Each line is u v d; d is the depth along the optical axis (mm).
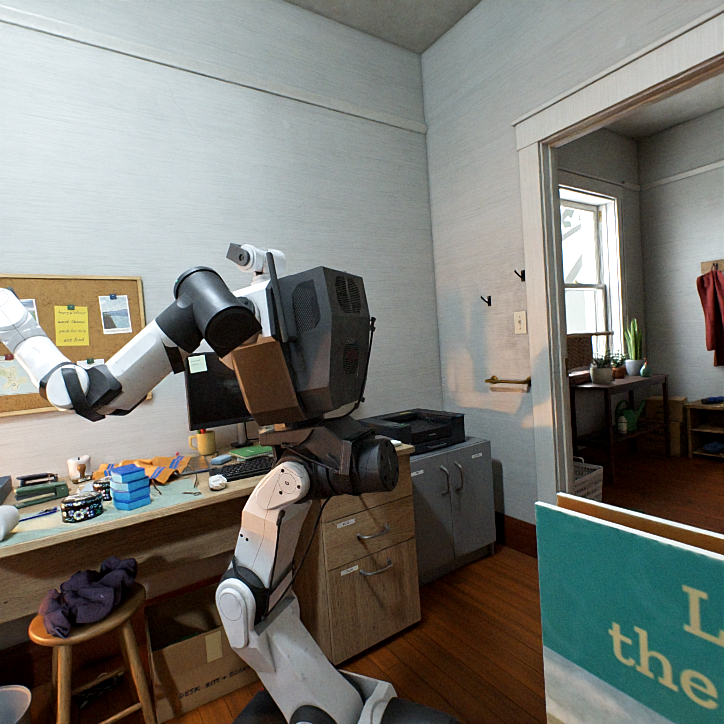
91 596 1230
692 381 3929
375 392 2465
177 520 1719
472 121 2375
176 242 1890
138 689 1273
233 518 1840
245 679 1533
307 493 948
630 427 3561
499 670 1520
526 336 2206
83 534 1125
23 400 1588
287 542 1053
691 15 1539
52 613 1138
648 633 274
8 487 1473
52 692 1303
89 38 1705
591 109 1830
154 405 1840
